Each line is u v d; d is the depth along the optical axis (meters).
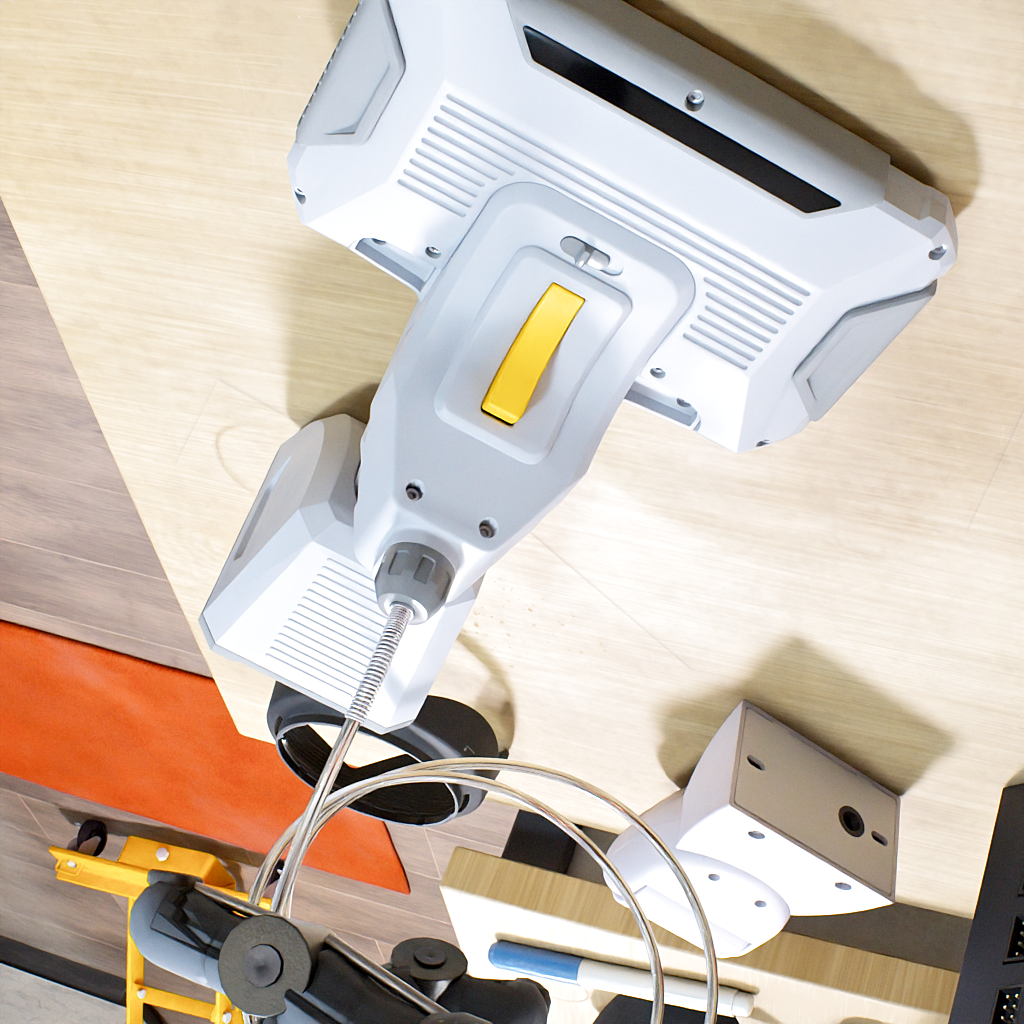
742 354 0.483
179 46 0.516
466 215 0.472
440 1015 0.233
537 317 0.479
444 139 0.456
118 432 0.701
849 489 0.575
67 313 0.647
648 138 0.443
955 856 0.746
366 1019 0.234
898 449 0.551
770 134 0.437
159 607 2.528
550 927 0.849
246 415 0.660
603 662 0.714
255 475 0.691
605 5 0.435
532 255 0.468
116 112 0.549
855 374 0.486
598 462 0.610
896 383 0.527
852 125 0.455
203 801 3.053
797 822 0.676
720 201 0.450
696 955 0.820
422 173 0.465
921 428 0.539
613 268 0.469
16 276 1.992
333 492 0.555
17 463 2.338
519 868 0.856
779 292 0.465
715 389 0.496
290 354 0.620
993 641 0.614
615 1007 0.876
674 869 0.631
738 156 0.441
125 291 0.624
